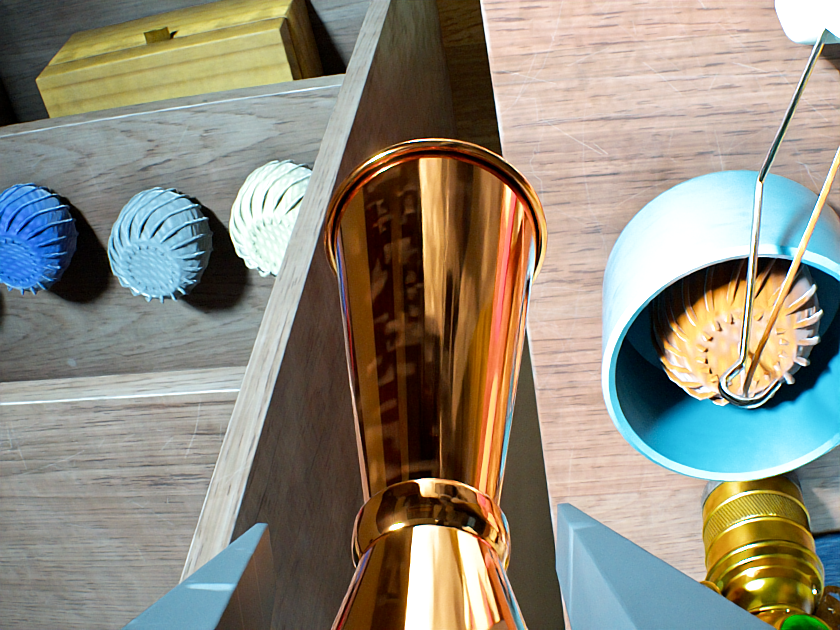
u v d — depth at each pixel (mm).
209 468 569
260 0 1087
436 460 157
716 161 420
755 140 413
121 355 965
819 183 421
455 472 156
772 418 440
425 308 175
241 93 805
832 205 426
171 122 816
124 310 933
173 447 562
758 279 389
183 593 121
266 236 798
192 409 544
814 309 401
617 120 414
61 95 1077
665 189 430
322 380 594
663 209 402
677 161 422
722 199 388
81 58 1081
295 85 798
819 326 442
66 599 658
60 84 1069
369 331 177
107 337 954
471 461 159
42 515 610
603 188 433
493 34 399
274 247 804
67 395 553
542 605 767
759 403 304
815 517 533
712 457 432
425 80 1008
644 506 539
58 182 859
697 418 447
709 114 409
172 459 568
